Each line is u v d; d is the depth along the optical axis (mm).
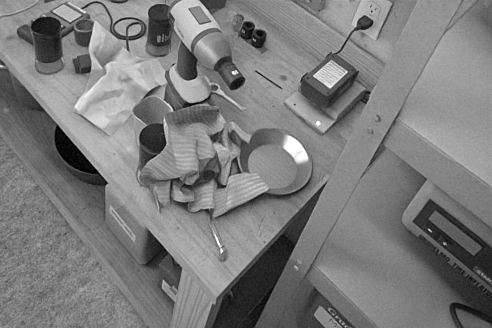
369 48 1163
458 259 833
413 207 866
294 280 875
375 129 607
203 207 860
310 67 1232
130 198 876
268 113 1089
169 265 1348
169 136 820
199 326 1027
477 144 577
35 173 1667
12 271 1540
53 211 1710
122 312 1510
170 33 1139
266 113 1088
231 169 961
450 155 556
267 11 1324
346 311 806
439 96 629
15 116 1796
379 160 1022
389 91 570
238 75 812
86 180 1620
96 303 1515
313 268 825
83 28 1153
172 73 991
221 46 843
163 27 1105
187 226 856
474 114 615
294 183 942
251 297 1466
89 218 1558
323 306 989
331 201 719
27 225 1657
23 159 1710
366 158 637
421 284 834
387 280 828
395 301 804
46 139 1747
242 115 1071
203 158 876
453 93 639
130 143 963
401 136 588
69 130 964
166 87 1010
